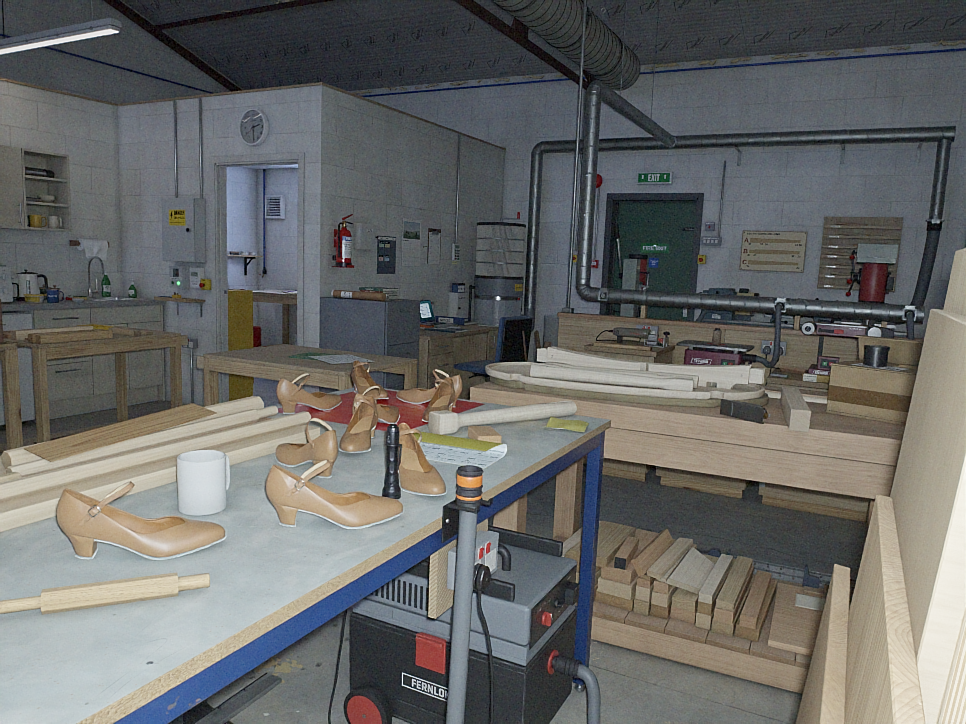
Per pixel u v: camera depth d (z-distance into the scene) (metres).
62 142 5.892
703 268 7.146
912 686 0.388
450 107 8.231
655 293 4.824
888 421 2.292
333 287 5.617
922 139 5.947
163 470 1.398
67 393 5.582
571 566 2.035
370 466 1.587
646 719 2.149
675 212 7.378
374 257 6.048
